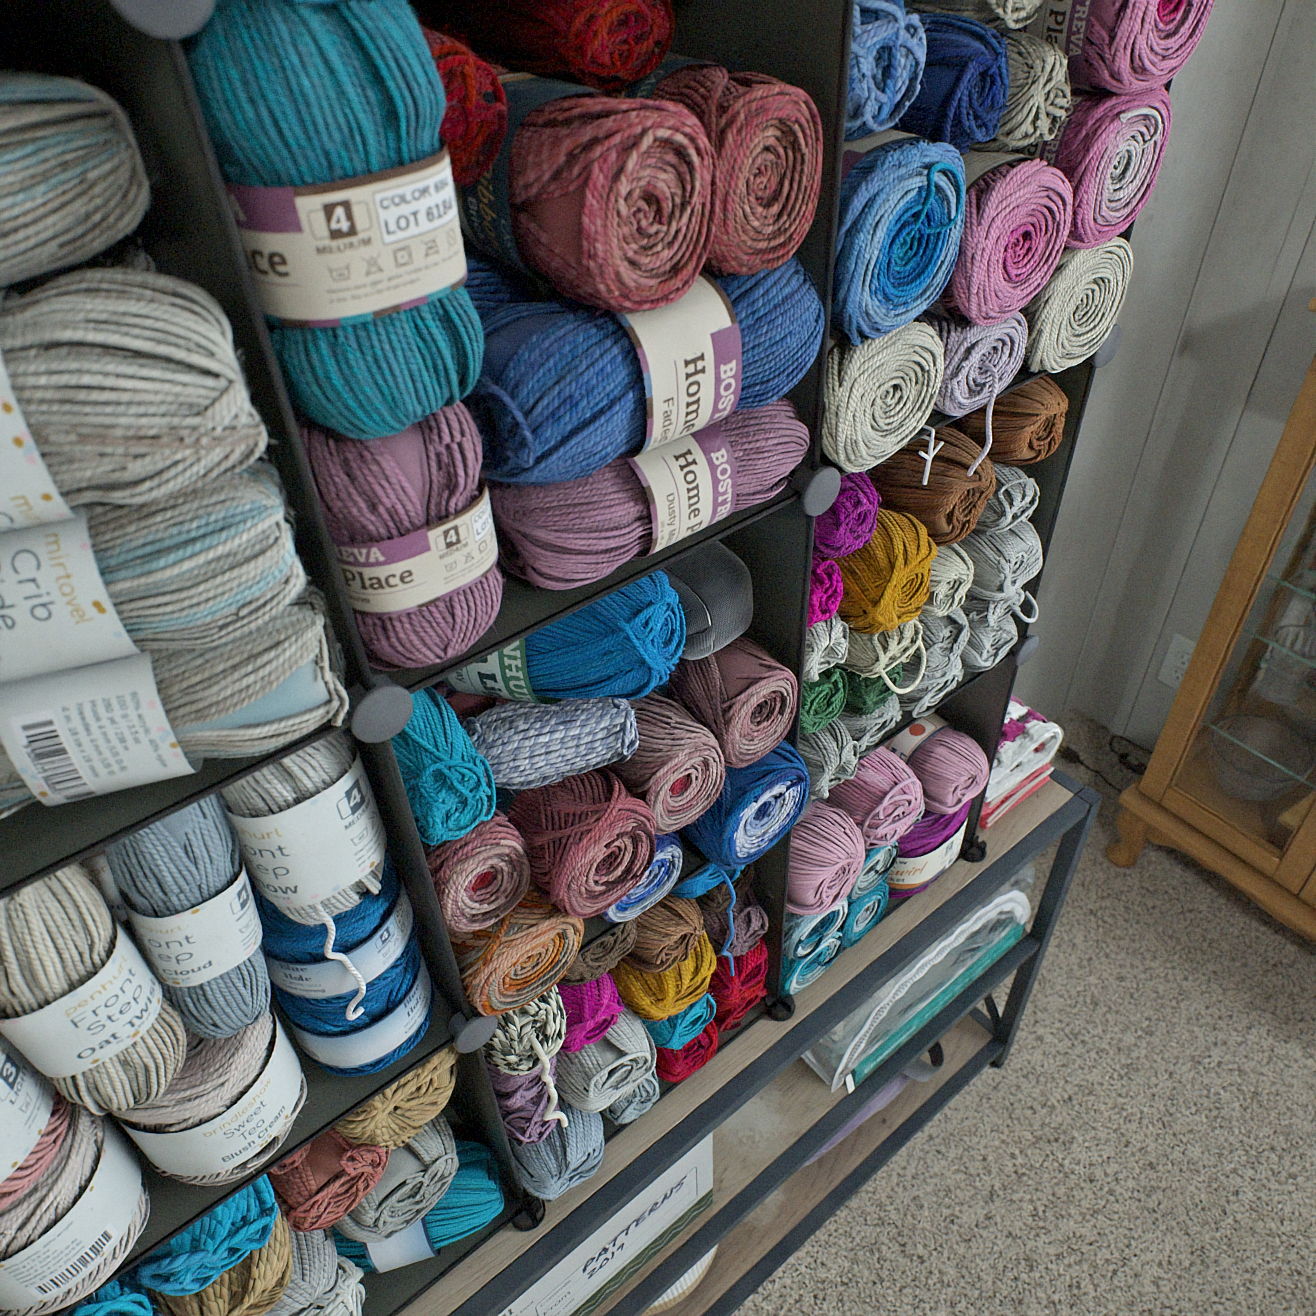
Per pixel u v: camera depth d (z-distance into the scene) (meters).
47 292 0.369
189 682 0.443
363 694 0.498
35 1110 0.524
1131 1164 1.553
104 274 0.374
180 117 0.349
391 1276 0.878
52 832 0.459
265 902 0.617
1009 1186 1.534
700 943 0.911
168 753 0.452
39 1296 0.567
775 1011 1.037
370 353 0.406
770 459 0.600
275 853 0.540
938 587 0.832
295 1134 0.662
